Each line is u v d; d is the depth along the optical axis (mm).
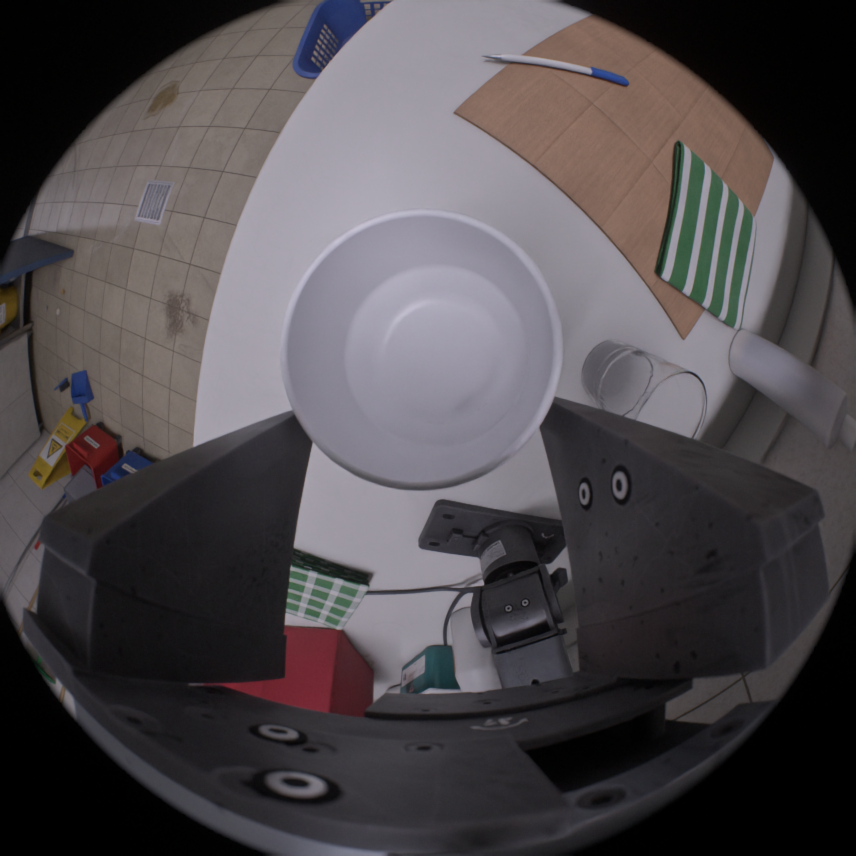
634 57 78
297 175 180
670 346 251
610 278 223
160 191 754
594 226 201
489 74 131
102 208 677
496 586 278
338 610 410
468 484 328
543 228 206
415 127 164
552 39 92
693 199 159
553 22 75
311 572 362
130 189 681
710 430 304
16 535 624
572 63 108
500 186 190
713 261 188
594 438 69
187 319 1056
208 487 53
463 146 173
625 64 90
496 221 205
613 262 216
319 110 149
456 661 387
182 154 670
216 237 904
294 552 375
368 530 360
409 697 62
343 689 421
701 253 187
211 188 791
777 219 138
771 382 183
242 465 67
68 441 1082
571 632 451
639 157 155
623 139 148
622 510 55
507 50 112
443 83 139
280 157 169
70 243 700
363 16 349
